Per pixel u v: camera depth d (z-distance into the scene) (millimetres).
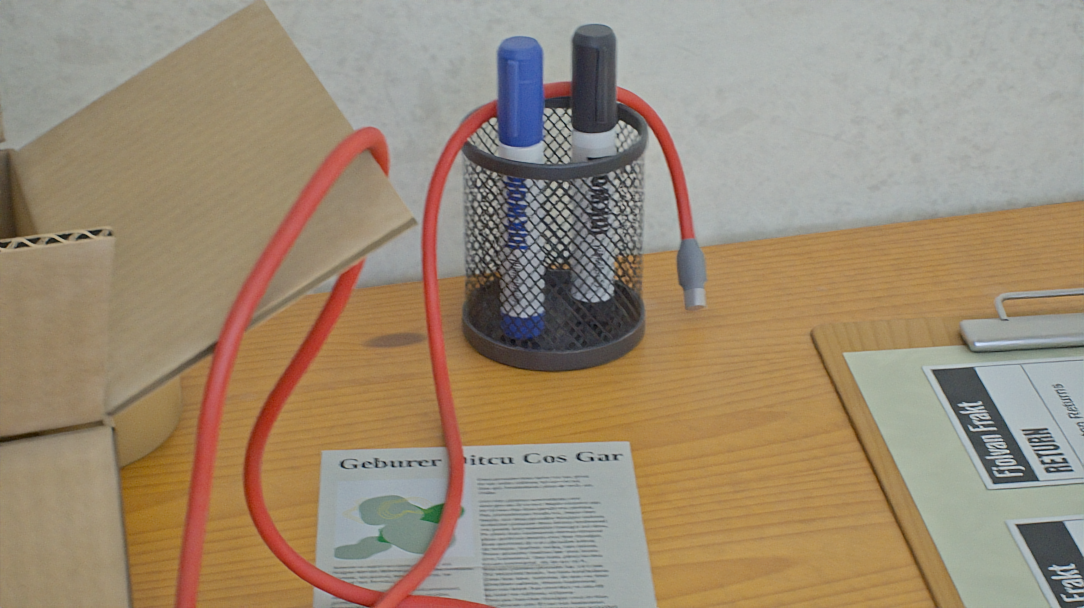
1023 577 887
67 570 710
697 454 975
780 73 1143
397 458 973
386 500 944
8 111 1051
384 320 1082
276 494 949
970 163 1193
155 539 920
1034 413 995
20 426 681
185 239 758
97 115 861
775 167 1165
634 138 1049
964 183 1197
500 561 905
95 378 667
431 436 989
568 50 1109
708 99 1139
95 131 851
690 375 1034
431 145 1111
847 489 950
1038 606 870
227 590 888
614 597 883
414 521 930
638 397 1017
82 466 696
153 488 953
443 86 1100
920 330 1064
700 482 955
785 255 1139
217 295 721
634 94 1053
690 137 1145
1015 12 1161
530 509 937
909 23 1149
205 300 722
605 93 1014
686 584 891
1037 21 1166
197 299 725
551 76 1112
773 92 1146
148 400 967
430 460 971
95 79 1055
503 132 1012
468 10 1087
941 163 1188
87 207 808
